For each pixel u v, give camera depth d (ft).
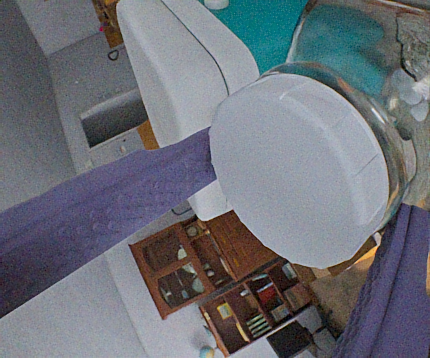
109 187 0.229
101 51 19.981
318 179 0.192
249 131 0.230
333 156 0.172
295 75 0.211
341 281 8.806
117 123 20.141
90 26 20.157
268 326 11.150
